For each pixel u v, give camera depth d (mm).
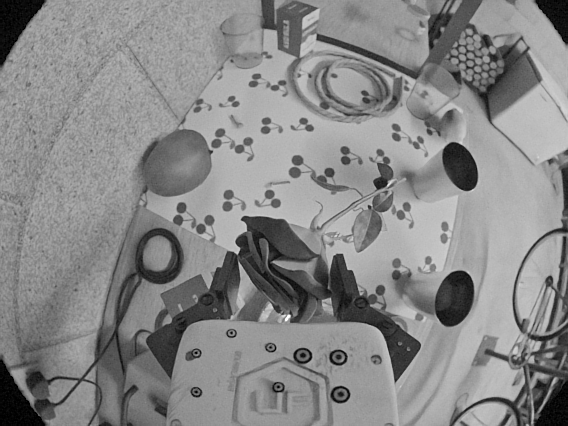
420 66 445
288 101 405
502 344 1101
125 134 267
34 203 140
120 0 122
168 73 290
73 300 233
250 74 418
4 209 91
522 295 1181
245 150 383
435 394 1050
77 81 143
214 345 88
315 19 349
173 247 346
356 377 77
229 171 376
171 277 335
